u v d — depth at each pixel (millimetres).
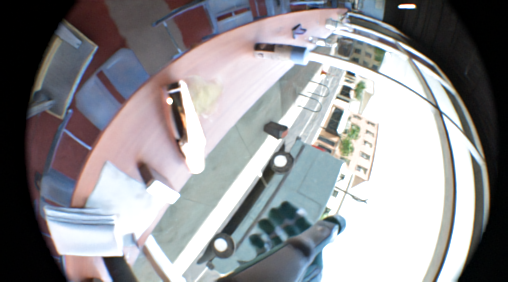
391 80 638
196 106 360
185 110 261
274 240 123
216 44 304
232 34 323
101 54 359
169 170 363
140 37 566
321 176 4040
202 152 368
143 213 306
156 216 360
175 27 757
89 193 135
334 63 867
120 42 446
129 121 208
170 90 221
